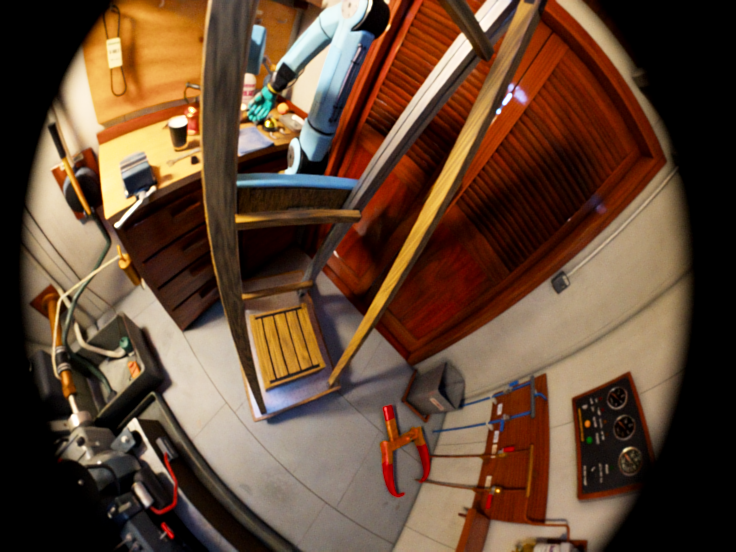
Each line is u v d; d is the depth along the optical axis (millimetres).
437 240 1102
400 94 821
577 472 340
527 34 155
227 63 97
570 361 718
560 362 786
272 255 1448
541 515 363
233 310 288
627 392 302
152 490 310
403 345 1676
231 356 1061
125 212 345
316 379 1088
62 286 347
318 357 1006
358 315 1645
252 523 582
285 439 970
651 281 314
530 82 461
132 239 408
